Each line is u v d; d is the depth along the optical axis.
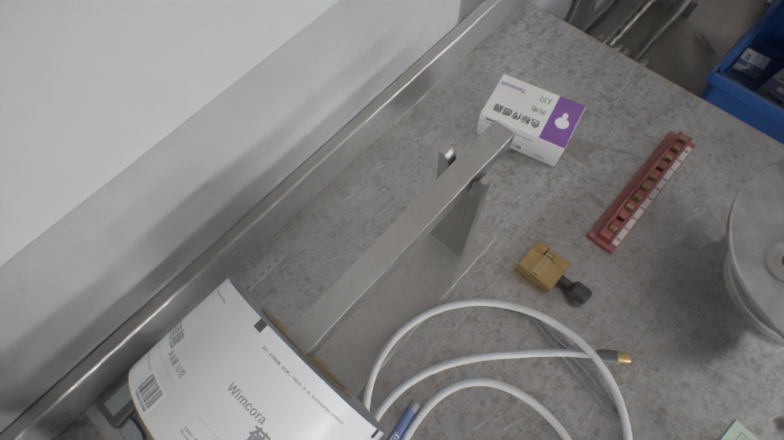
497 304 0.453
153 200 0.351
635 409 0.417
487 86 0.571
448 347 0.446
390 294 0.464
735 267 0.386
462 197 0.349
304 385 0.249
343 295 0.303
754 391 0.419
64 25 0.216
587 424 0.414
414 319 0.445
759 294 0.374
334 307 0.300
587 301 0.458
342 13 0.381
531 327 0.450
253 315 0.263
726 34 0.998
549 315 0.454
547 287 0.450
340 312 0.298
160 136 0.300
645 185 0.485
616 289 0.462
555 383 0.429
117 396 0.427
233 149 0.384
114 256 0.357
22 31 0.204
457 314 0.459
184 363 0.257
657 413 0.415
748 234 0.395
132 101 0.268
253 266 0.488
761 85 0.935
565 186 0.511
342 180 0.526
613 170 0.517
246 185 0.431
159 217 0.368
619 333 0.445
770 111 0.784
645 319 0.449
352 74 0.449
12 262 0.291
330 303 0.301
